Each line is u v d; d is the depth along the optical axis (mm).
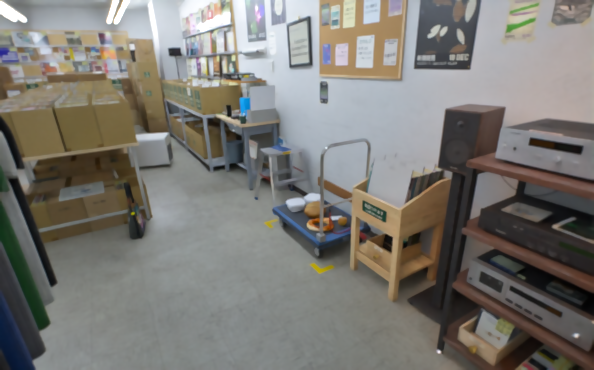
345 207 2847
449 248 1673
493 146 1490
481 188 1725
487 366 1376
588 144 963
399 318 1804
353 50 2321
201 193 3627
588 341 1048
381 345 1639
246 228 2833
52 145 2443
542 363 1295
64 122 2438
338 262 2318
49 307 1975
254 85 3954
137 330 1782
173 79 6220
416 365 1527
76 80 6514
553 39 1321
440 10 1706
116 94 3419
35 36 7561
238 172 4276
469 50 1621
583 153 978
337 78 2560
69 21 7818
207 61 5354
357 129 2485
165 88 5942
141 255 2483
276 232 2750
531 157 1103
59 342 1721
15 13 6260
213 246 2572
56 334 1773
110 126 2598
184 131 5297
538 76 1393
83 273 2290
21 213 989
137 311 1920
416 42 1873
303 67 2943
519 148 1130
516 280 1223
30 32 7503
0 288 785
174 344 1685
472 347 1416
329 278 2152
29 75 7727
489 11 1505
